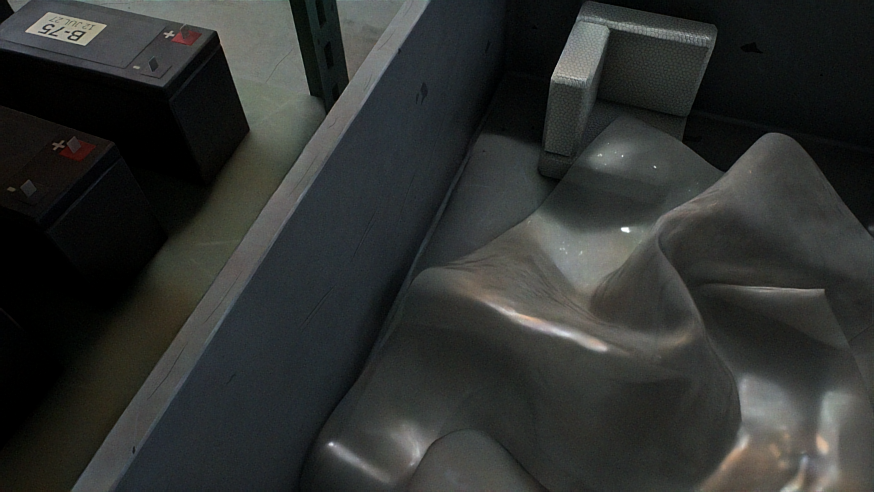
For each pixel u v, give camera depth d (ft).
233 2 4.943
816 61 1.803
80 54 1.442
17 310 1.411
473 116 1.934
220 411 0.937
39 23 1.513
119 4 4.958
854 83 1.812
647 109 1.933
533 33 2.051
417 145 1.488
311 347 1.205
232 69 4.466
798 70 1.840
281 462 1.216
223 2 4.946
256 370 1.012
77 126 1.602
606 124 1.898
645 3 1.848
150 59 1.384
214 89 1.536
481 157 1.965
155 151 1.568
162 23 1.507
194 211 1.569
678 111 1.885
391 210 1.436
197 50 1.446
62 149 1.267
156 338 1.363
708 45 1.704
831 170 1.905
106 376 1.314
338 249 1.201
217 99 1.557
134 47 1.453
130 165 1.665
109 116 1.519
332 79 1.638
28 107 1.613
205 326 0.866
